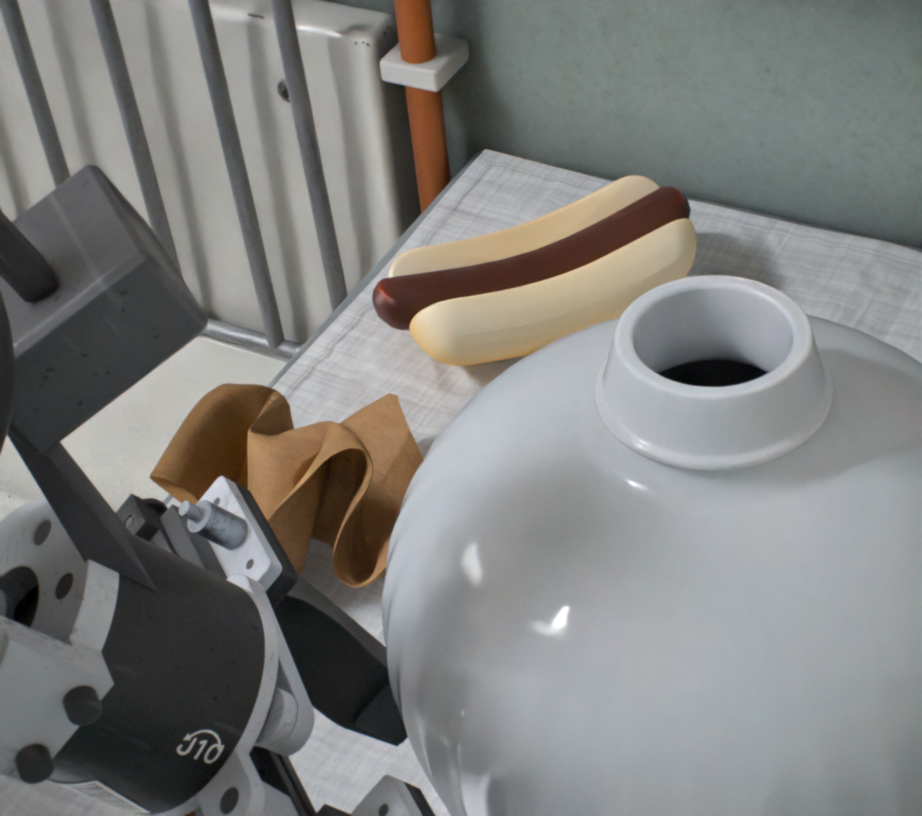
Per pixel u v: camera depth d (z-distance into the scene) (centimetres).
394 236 101.9
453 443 48.0
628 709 41.9
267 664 42.6
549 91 94.4
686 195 94.3
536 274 83.9
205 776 42.0
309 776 68.9
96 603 39.6
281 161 102.3
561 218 86.1
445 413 83.0
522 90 95.2
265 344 109.9
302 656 52.3
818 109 87.5
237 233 107.7
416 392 84.2
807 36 85.4
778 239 90.3
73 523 39.2
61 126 109.4
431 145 96.5
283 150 101.7
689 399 42.1
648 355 45.4
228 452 76.2
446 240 92.6
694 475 43.0
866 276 87.3
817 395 43.4
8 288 37.1
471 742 44.4
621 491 43.7
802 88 87.2
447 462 47.5
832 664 41.6
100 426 122.1
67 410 36.7
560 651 42.6
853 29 84.0
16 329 36.0
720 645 41.7
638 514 43.3
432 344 81.8
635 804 42.3
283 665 43.6
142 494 123.6
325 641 52.2
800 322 43.6
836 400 45.1
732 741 41.5
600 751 42.3
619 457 44.0
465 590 44.5
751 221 91.5
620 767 42.1
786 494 43.1
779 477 43.1
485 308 81.5
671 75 90.3
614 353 43.6
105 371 36.6
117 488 124.5
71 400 36.6
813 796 41.8
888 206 88.9
